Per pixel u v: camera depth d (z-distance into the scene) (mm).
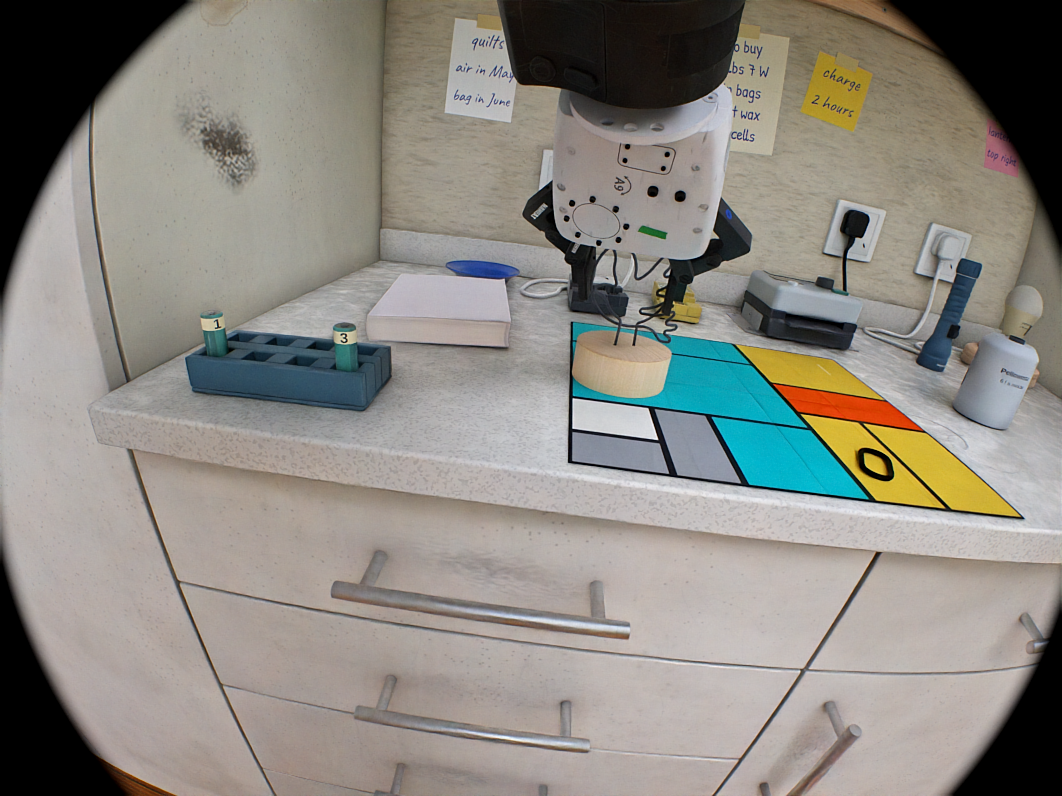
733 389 425
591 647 380
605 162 247
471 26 617
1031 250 670
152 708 507
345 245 640
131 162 278
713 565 331
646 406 370
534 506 286
